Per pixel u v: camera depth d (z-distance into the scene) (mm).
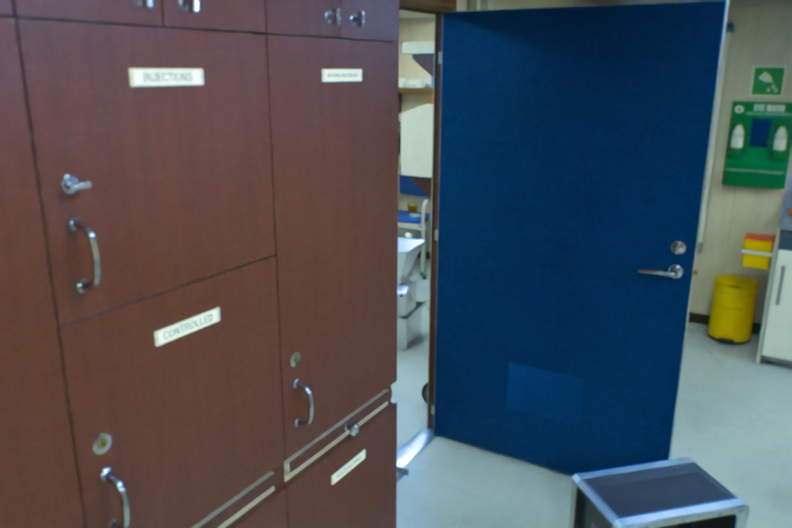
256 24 1272
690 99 2500
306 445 1608
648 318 2763
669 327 2728
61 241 1001
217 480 1362
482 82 2896
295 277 1481
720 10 2387
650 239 2688
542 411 3106
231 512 1419
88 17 986
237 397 1377
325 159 1511
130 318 1125
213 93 1207
